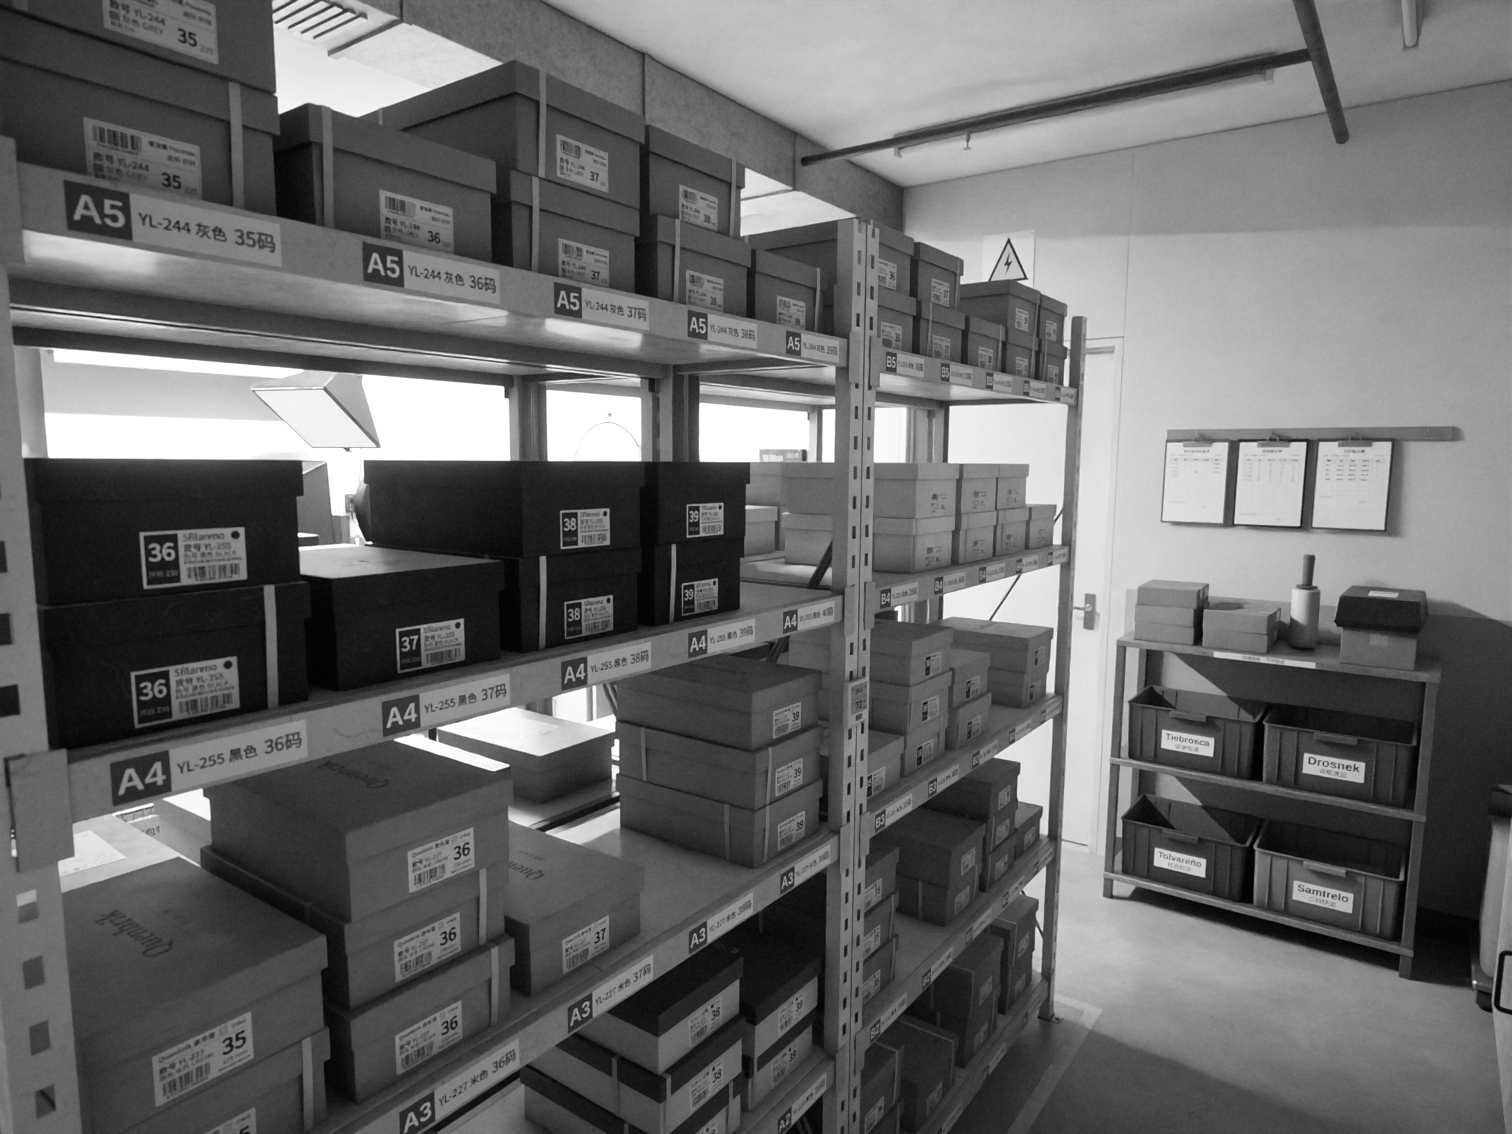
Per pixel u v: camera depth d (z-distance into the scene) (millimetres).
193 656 772
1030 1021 2704
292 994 869
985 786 2281
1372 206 3112
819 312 1518
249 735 781
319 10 2075
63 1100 690
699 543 1306
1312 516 3277
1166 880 3370
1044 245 3751
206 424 4040
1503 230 2922
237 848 1041
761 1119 1513
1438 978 2950
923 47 2688
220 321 1109
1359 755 2980
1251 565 3423
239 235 745
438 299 898
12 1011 660
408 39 2216
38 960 838
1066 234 3697
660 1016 1312
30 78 665
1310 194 3210
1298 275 3253
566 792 1794
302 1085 887
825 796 1757
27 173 632
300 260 786
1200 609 3332
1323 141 3174
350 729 856
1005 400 2622
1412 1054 2568
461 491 1107
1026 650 2429
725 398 2604
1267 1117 2315
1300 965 3019
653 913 1327
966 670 2110
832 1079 1664
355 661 898
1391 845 3221
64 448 3629
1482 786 3084
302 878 959
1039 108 2917
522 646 1068
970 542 2072
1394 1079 2463
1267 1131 2267
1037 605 3966
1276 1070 2495
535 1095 1489
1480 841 3101
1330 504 3241
